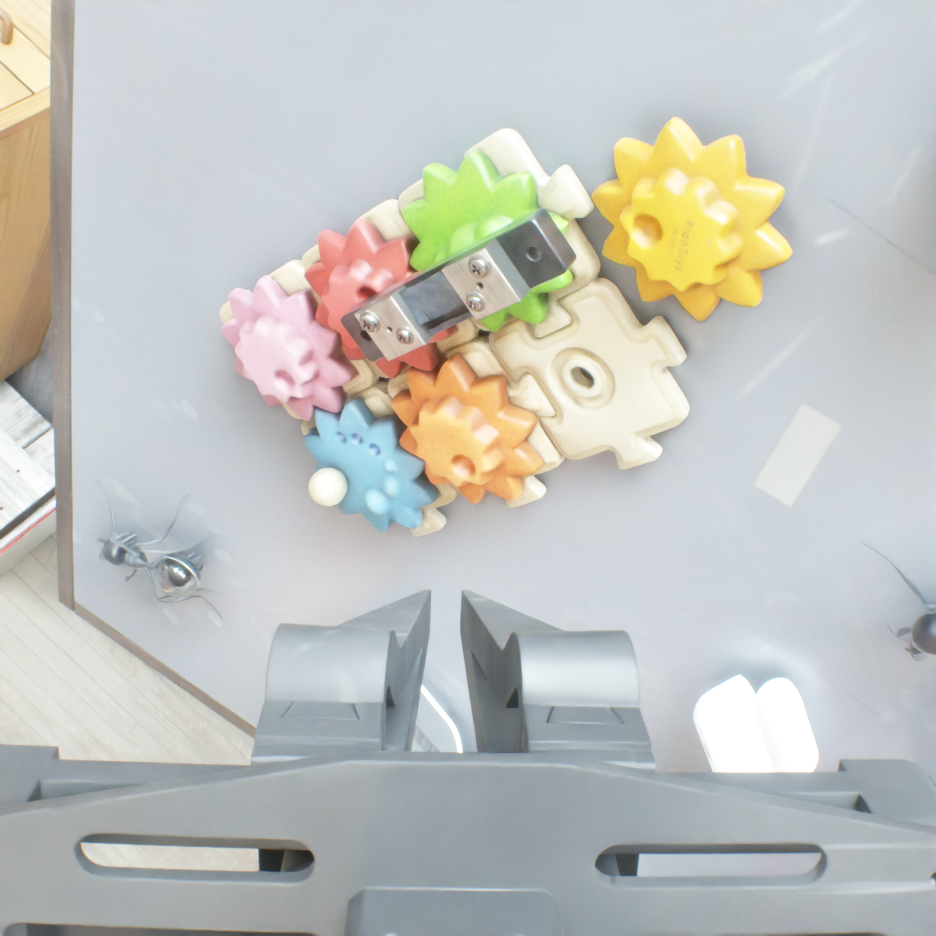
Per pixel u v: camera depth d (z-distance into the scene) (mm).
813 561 529
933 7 375
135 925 162
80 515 836
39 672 3187
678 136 429
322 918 162
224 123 560
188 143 580
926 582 504
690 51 426
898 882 163
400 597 698
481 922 154
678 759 654
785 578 543
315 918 162
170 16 540
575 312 506
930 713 543
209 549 774
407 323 504
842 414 480
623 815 159
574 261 464
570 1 439
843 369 468
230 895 161
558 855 160
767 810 159
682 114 442
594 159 472
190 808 157
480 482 565
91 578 880
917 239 423
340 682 196
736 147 421
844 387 472
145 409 723
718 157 424
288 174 558
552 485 585
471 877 161
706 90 432
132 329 685
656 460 543
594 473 567
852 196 426
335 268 544
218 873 162
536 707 196
